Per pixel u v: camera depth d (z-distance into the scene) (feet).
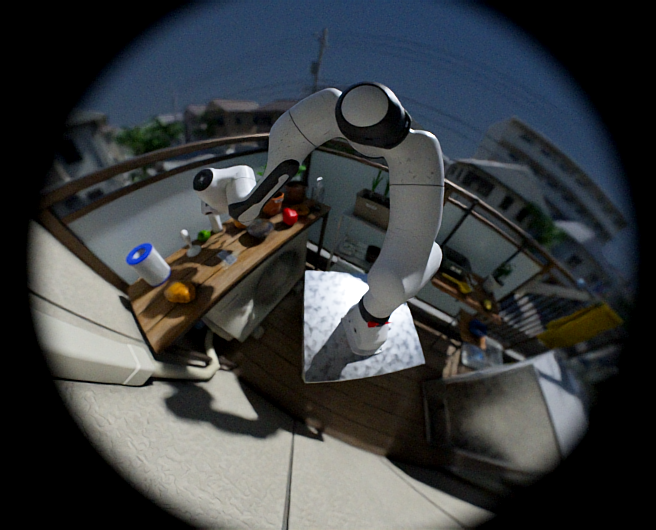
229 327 2.188
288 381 2.748
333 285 2.211
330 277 2.297
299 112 0.710
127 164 0.701
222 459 0.471
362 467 1.190
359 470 1.086
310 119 0.732
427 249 0.853
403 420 2.410
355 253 3.673
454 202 2.390
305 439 1.495
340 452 1.495
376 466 1.322
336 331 1.760
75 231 0.487
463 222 2.527
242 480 0.394
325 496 0.511
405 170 0.738
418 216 0.807
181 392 0.815
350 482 0.783
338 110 0.552
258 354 2.993
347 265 4.748
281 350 3.193
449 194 2.341
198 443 0.473
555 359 1.074
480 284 2.551
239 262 1.807
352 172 3.064
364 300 1.560
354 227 3.962
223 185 1.128
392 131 0.569
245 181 1.177
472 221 2.410
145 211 1.120
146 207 1.113
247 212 1.214
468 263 2.489
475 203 2.108
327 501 0.463
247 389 2.243
